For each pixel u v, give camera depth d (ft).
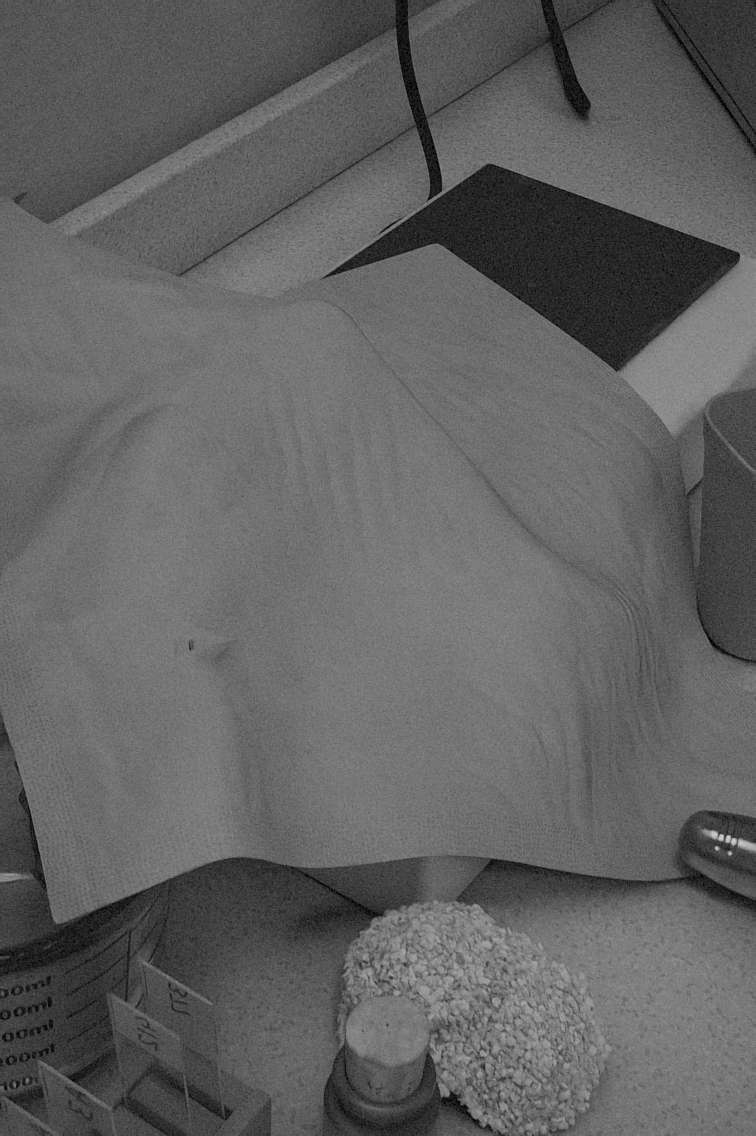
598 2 4.062
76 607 1.882
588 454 2.468
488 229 2.902
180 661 1.827
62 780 1.811
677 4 3.938
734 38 3.635
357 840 1.926
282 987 2.052
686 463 2.638
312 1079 1.963
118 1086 1.855
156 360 2.081
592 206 2.971
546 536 2.336
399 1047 1.713
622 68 3.863
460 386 2.564
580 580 2.196
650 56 3.913
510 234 2.893
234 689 1.848
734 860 2.110
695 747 2.348
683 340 2.719
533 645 2.115
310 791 1.912
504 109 3.698
